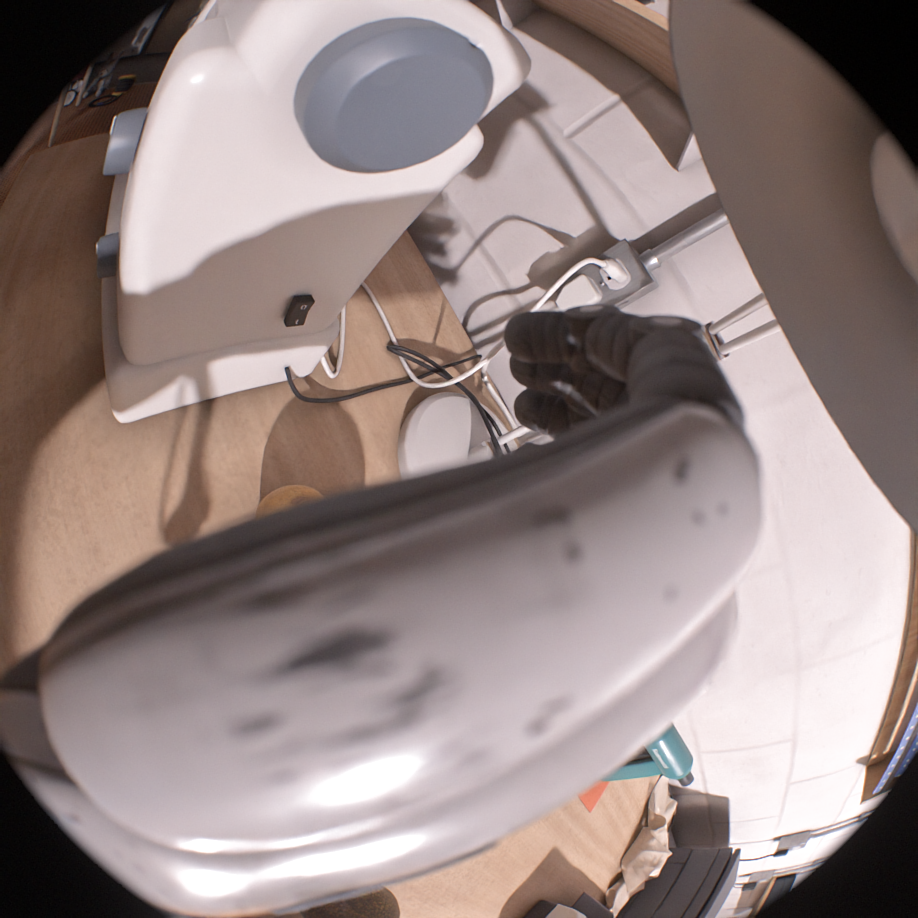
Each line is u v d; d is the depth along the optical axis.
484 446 0.379
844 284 0.065
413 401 0.400
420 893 0.176
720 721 0.429
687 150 0.247
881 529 0.233
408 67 0.063
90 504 0.168
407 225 0.184
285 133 0.087
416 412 0.376
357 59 0.057
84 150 0.158
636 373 0.068
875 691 0.213
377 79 0.065
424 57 0.061
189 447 0.234
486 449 0.375
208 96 0.053
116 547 0.174
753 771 0.381
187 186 0.083
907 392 0.050
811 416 0.286
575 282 0.363
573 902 0.242
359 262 0.195
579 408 0.141
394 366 0.399
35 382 0.144
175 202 0.086
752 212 0.076
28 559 0.117
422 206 0.171
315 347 0.268
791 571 0.333
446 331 0.481
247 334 0.201
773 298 0.086
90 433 0.178
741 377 0.334
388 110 0.079
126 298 0.114
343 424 0.334
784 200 0.067
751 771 0.384
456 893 0.191
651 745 0.290
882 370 0.060
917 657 0.150
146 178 0.069
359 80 0.063
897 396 0.054
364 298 0.405
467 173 0.457
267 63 0.054
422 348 0.439
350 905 0.104
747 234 0.082
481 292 0.514
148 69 0.766
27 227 0.118
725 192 0.076
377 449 0.349
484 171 0.440
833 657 0.286
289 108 0.077
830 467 0.280
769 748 0.360
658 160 0.299
